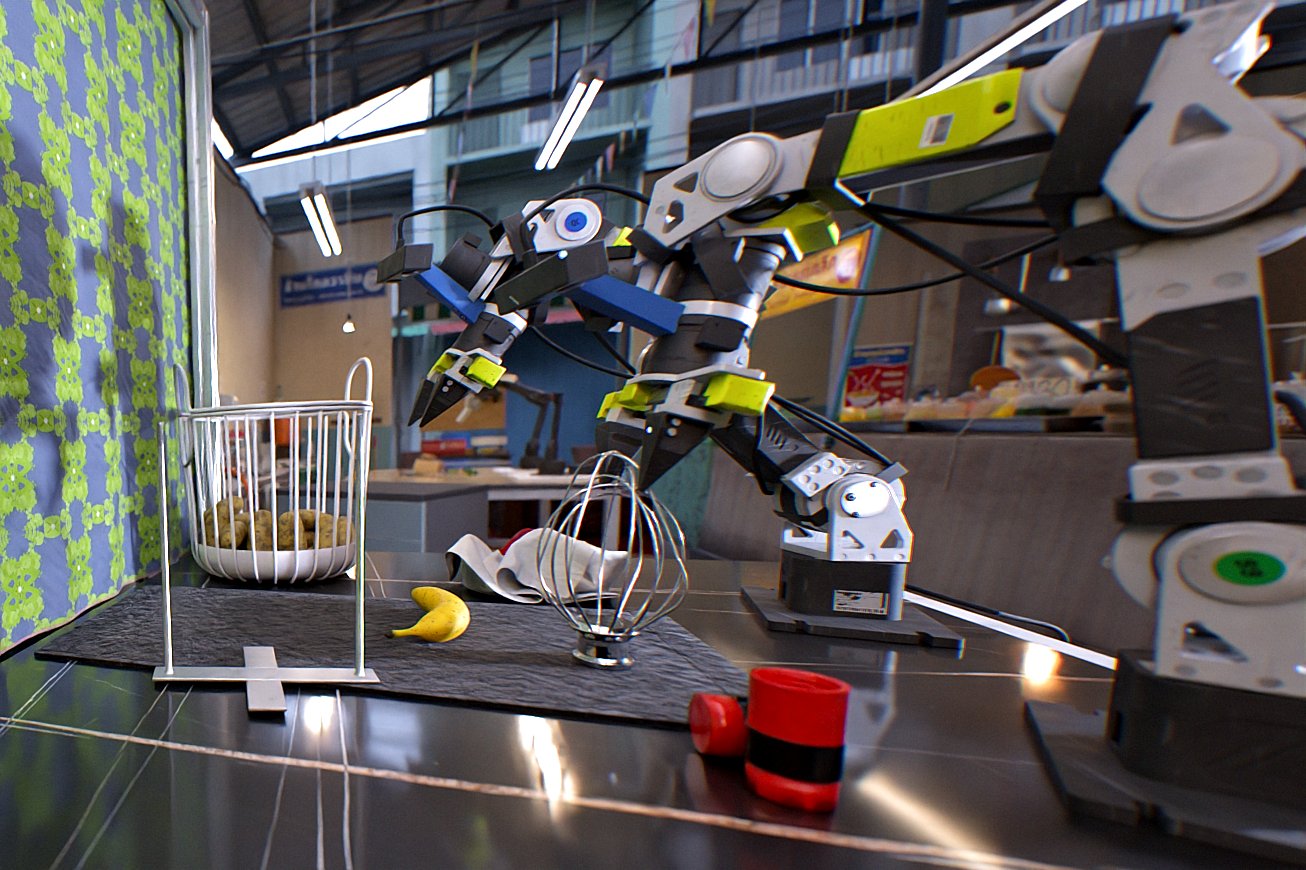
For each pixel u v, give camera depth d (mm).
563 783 388
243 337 5647
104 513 884
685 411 481
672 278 529
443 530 2054
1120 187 342
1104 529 2011
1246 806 324
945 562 2565
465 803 371
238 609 797
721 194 478
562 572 780
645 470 501
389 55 5042
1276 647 318
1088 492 2072
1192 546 334
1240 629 326
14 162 690
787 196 476
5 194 678
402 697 523
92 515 859
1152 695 348
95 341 856
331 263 6725
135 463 1001
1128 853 307
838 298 4256
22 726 499
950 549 2550
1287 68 4261
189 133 1169
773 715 356
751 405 448
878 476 632
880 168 417
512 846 332
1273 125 307
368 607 781
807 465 648
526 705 488
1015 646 576
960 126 388
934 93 395
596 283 515
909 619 634
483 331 719
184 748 452
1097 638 1989
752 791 371
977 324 3955
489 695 510
